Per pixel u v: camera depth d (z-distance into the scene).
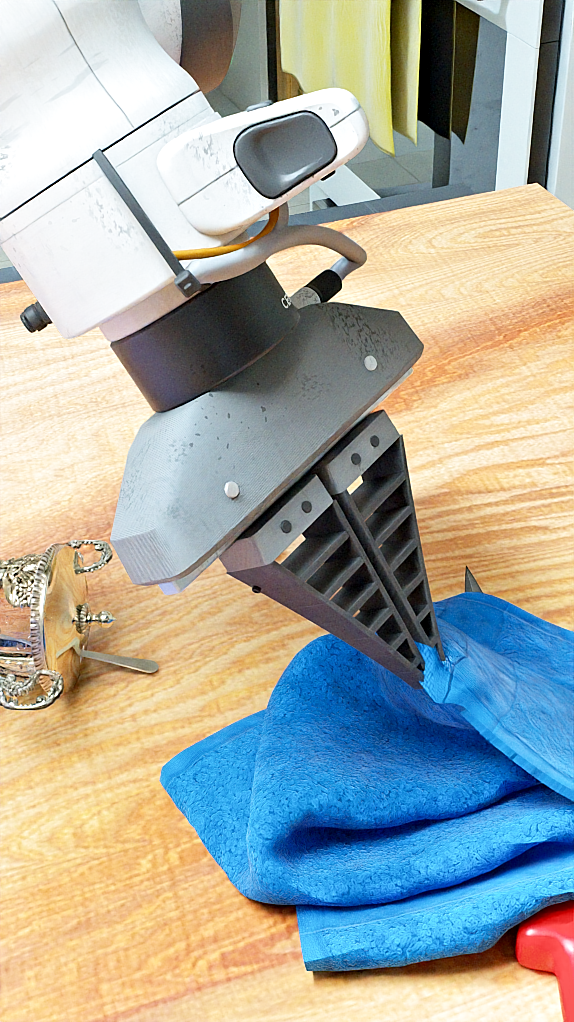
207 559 0.483
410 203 1.101
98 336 0.936
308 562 0.506
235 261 0.457
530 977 0.533
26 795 0.611
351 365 0.518
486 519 0.764
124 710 0.652
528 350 0.909
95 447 0.829
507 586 0.718
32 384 0.889
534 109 1.744
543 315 0.945
